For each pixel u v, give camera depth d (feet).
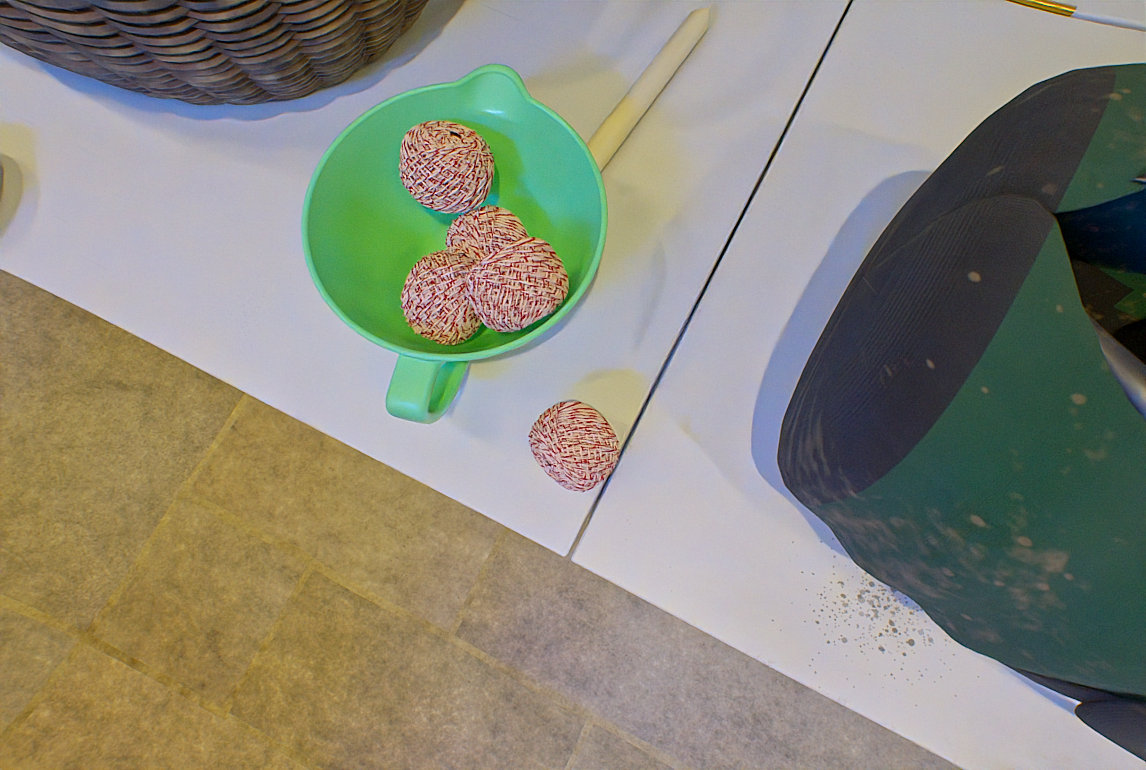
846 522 1.110
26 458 3.171
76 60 1.443
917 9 1.794
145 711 2.901
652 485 1.509
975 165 0.965
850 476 0.965
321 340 1.606
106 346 3.296
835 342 1.145
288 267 1.652
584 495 1.507
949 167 1.069
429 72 1.777
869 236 1.644
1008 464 0.830
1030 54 1.753
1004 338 0.825
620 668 2.904
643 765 2.813
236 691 2.913
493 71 1.402
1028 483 0.817
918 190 1.228
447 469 1.527
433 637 2.948
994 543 0.850
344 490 3.109
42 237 1.681
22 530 3.093
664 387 1.564
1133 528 0.802
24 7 1.273
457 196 1.380
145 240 1.676
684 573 1.463
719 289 1.619
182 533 3.075
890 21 1.788
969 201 0.915
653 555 1.473
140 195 1.706
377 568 3.022
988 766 1.366
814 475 1.069
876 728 2.832
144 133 1.747
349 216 1.438
